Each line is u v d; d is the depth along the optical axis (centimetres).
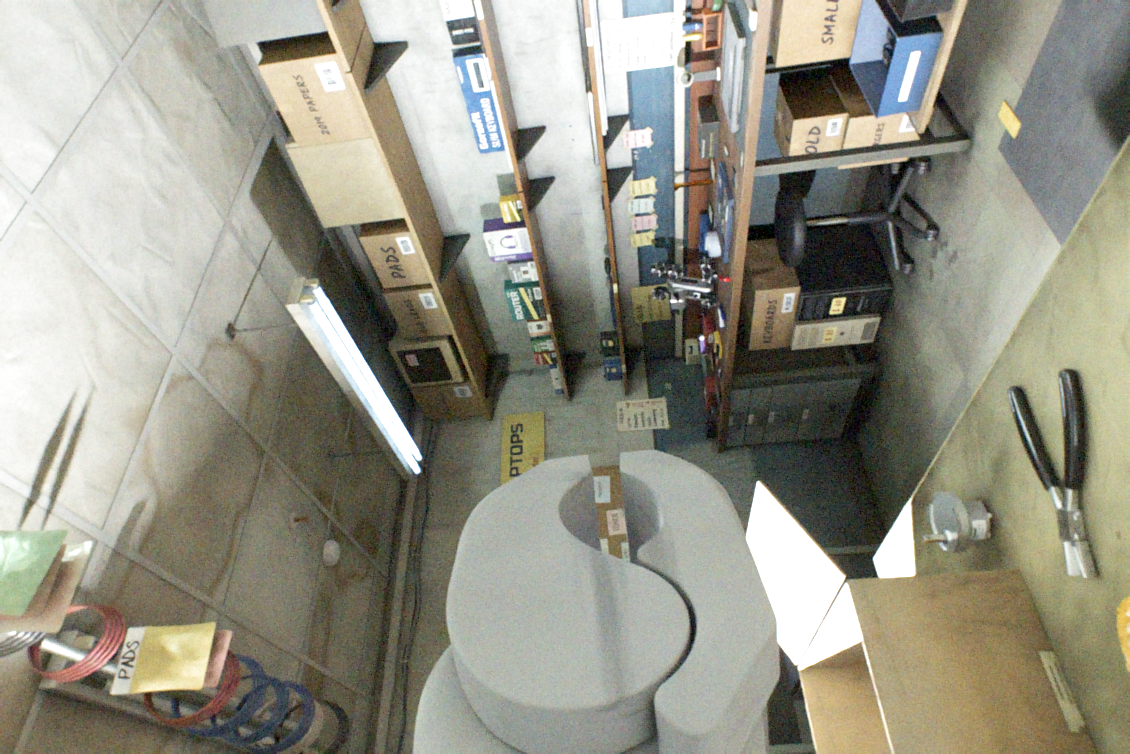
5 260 157.8
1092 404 43.2
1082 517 45.1
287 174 300.1
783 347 351.0
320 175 286.0
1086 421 43.9
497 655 12.2
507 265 334.1
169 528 203.8
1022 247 206.0
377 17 261.3
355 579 329.9
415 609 359.9
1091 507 44.3
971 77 225.2
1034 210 198.4
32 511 158.5
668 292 337.8
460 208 335.3
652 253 360.5
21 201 163.6
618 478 386.1
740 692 10.8
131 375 194.2
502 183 323.7
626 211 337.9
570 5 258.5
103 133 192.4
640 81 283.2
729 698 10.6
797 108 263.2
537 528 16.2
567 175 320.4
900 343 304.3
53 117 175.5
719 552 14.3
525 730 11.2
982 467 57.7
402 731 325.9
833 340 333.9
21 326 160.3
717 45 257.8
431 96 287.7
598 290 382.6
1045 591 50.3
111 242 191.5
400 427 301.2
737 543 14.6
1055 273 45.6
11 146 162.3
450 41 269.0
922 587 53.8
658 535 15.2
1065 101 180.0
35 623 104.2
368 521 352.3
